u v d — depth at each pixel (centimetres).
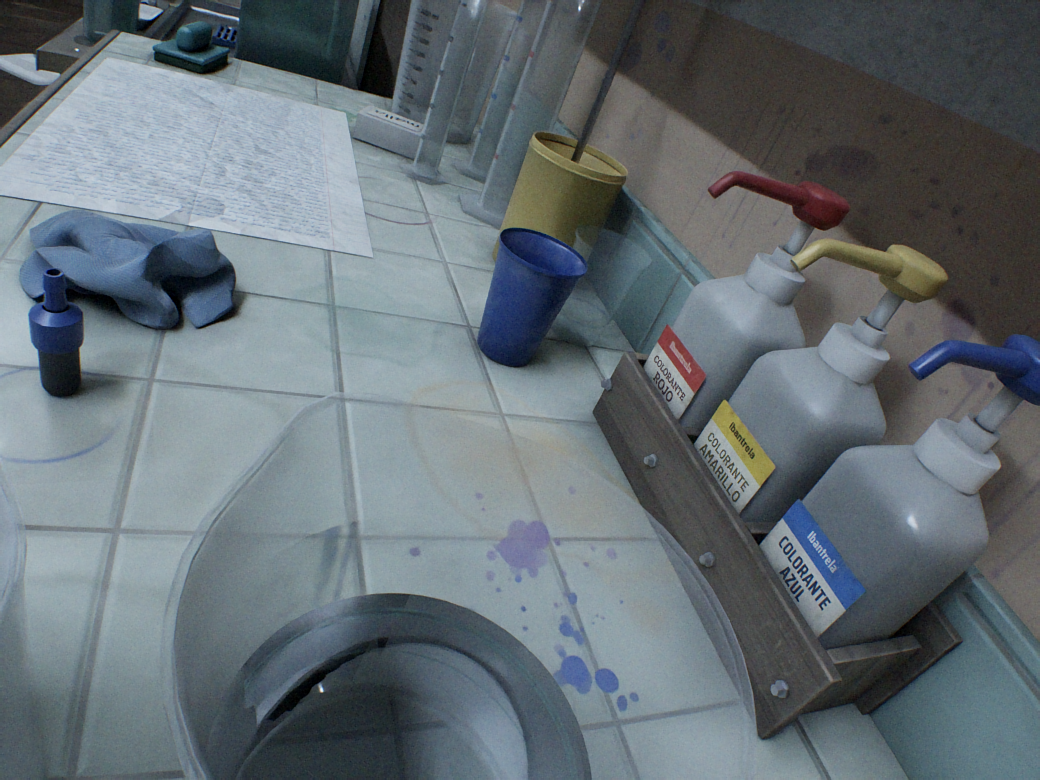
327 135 75.2
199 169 56.6
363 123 76.7
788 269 37.3
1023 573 29.0
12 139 49.6
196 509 29.5
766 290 37.5
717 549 34.7
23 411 29.9
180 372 36.0
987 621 29.2
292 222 54.8
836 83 42.0
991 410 25.8
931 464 26.9
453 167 82.3
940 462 26.6
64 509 26.8
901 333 36.5
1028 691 27.0
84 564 25.3
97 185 48.4
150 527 27.8
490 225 70.7
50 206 44.1
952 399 33.3
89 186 47.9
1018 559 29.3
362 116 76.2
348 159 71.3
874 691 33.4
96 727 20.9
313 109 81.4
